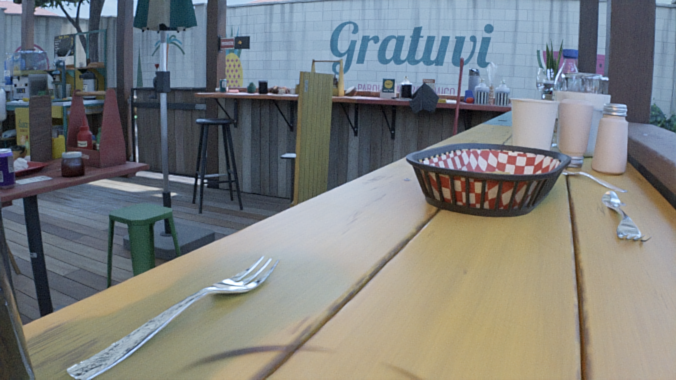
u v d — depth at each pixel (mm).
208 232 3129
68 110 4680
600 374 190
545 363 202
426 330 235
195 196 4111
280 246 351
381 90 3707
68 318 224
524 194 435
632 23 1250
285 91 4065
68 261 2672
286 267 312
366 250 349
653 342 213
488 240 376
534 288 285
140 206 2297
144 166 1813
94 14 9660
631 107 1295
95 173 1628
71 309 234
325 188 2812
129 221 2077
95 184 4726
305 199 2316
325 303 262
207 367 195
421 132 3779
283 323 238
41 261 1724
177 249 2277
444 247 358
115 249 2929
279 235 376
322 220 420
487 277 302
